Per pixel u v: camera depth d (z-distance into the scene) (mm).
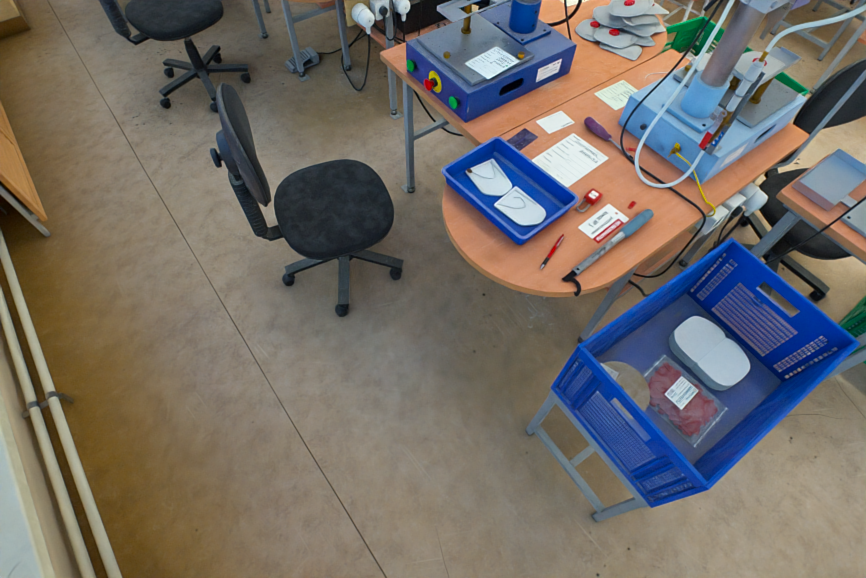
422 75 1624
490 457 1733
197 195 2340
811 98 1595
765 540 1611
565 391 1342
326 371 1886
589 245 1313
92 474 1662
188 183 2379
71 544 1465
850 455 1767
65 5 3193
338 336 1966
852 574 1562
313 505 1633
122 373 1857
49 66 2843
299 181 1839
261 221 1683
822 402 1873
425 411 1814
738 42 1227
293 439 1746
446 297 2077
